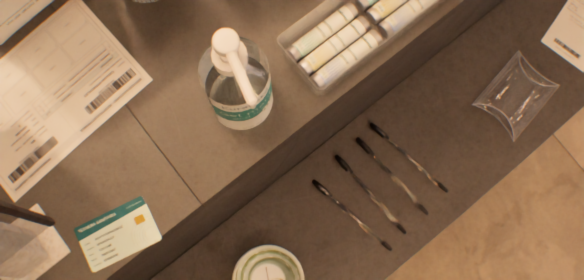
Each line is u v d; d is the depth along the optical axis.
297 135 0.804
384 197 0.971
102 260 0.748
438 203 0.968
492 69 1.011
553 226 1.671
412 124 0.994
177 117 0.783
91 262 0.747
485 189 0.972
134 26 0.809
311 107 0.784
